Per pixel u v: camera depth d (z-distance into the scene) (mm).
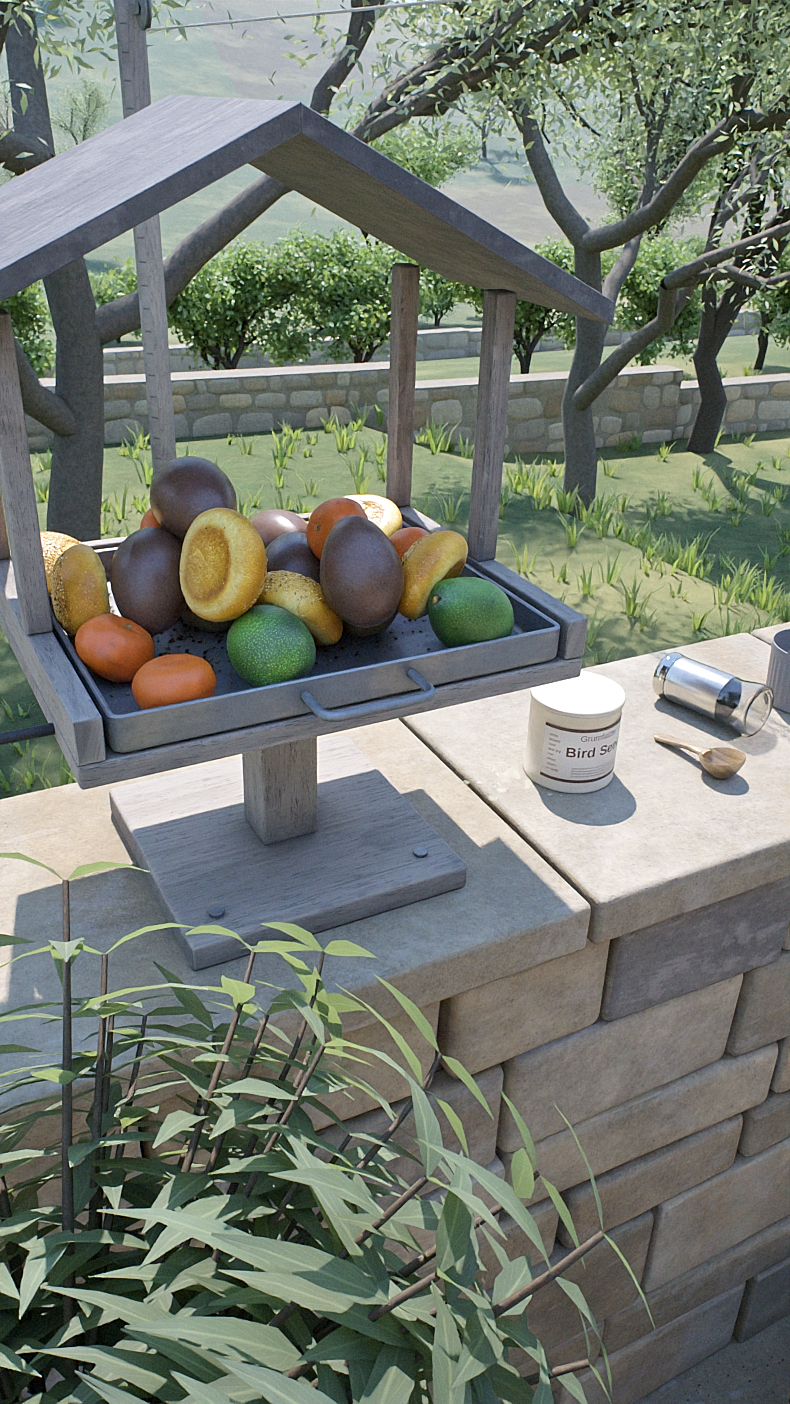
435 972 854
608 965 1002
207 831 942
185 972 825
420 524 984
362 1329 427
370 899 877
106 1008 548
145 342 3309
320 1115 898
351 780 1021
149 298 3242
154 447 3458
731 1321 1485
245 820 958
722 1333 1487
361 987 823
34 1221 519
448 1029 937
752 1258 1416
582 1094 1069
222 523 720
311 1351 416
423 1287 431
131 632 737
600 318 812
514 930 882
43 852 949
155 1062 756
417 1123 462
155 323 3278
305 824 935
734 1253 1393
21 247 632
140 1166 529
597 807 1041
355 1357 426
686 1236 1302
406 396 975
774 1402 1462
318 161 720
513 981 930
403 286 929
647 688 1262
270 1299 452
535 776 1072
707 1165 1254
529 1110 1035
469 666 779
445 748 1127
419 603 776
